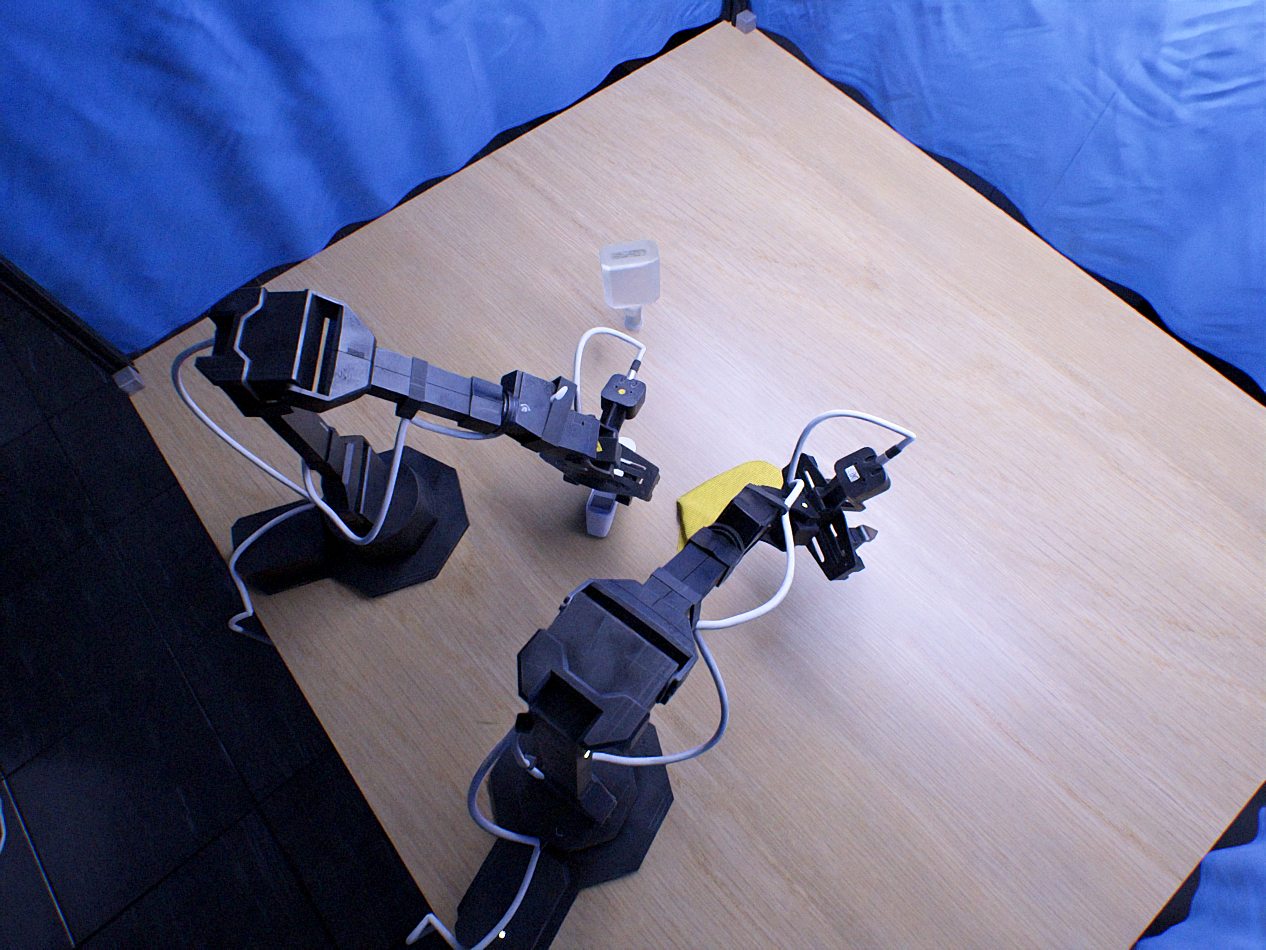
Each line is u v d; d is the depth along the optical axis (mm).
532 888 774
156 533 1767
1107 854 825
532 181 1263
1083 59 999
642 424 1063
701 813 850
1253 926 711
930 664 916
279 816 1504
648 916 808
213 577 1719
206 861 1471
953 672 911
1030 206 1193
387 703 907
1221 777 856
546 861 784
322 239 1200
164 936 1418
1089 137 1041
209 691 1611
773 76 1363
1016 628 933
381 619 951
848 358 1104
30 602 1701
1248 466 1020
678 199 1240
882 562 972
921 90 1205
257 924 1424
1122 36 938
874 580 962
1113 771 861
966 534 986
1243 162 916
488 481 1029
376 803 860
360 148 1122
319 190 1149
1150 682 902
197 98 924
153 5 822
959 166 1463
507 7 1132
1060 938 792
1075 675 907
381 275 1184
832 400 1075
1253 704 889
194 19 861
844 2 1231
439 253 1200
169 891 1450
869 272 1170
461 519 996
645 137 1302
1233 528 983
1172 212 1017
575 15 1215
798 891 816
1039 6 999
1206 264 1026
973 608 944
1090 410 1061
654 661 504
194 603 1694
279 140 1042
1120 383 1079
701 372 1098
